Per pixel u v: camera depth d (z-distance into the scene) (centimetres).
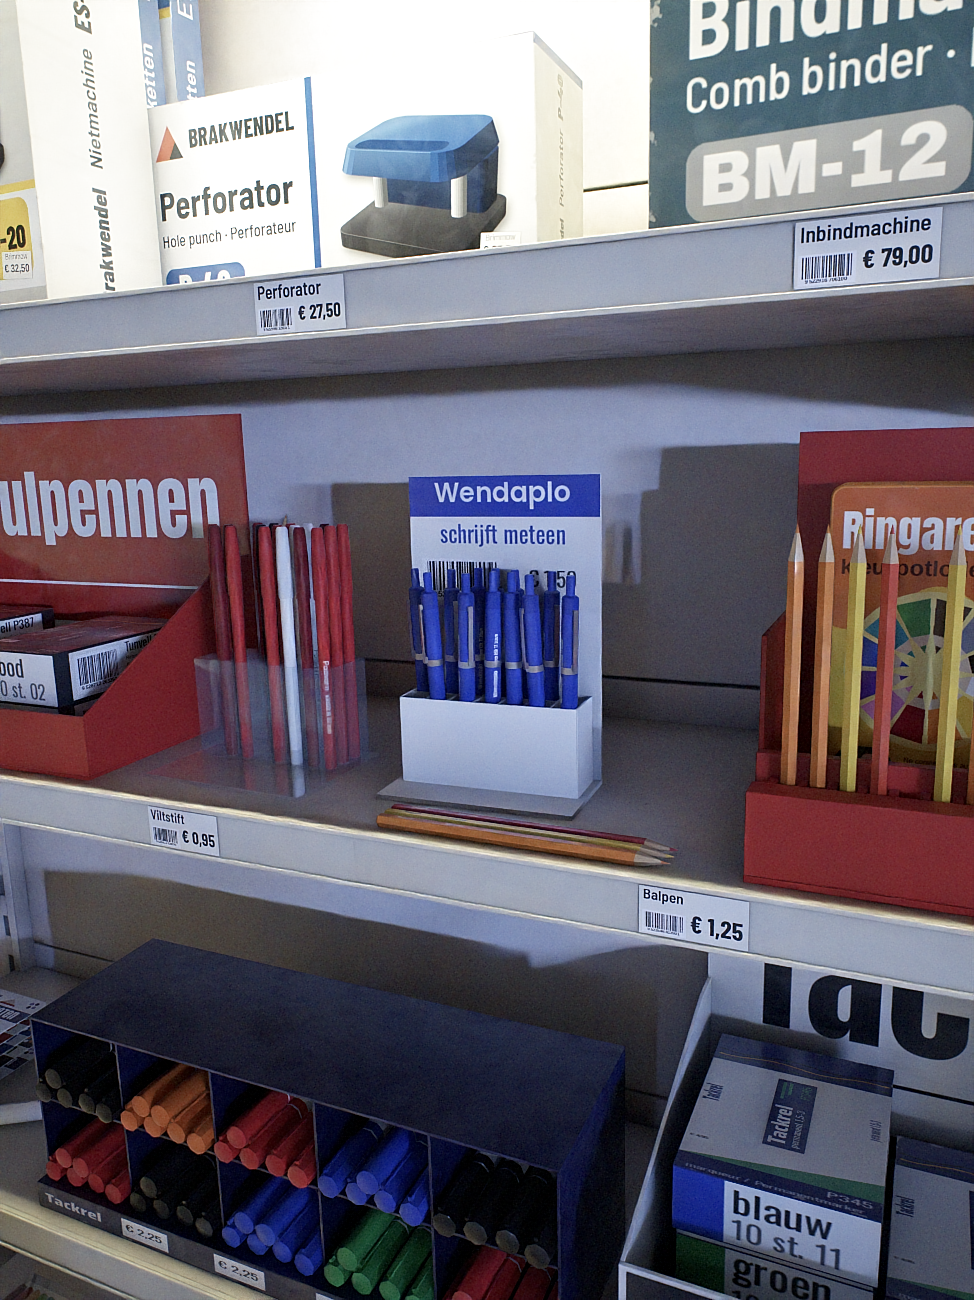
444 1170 65.6
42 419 100.9
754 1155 61.9
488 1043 72.6
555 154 61.4
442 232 61.7
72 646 73.6
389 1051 71.9
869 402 69.1
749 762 68.7
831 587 47.6
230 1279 72.0
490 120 59.2
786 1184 59.4
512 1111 65.1
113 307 56.3
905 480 57.7
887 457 57.9
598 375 76.5
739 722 77.2
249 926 102.5
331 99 62.9
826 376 69.9
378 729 79.2
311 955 99.8
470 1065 70.1
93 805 66.1
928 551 54.2
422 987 94.8
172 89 78.7
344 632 69.2
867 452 58.3
